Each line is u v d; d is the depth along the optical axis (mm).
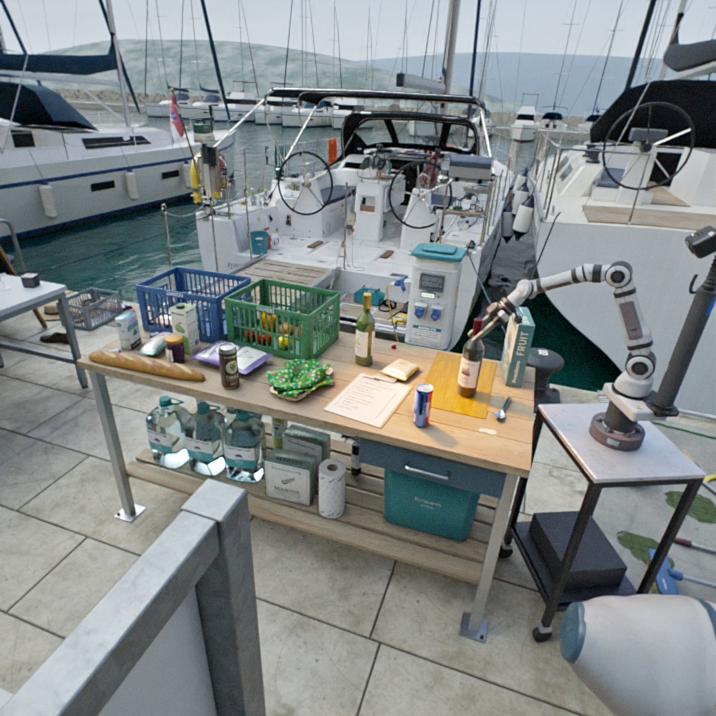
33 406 3106
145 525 2294
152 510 2378
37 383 3348
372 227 7145
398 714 1632
